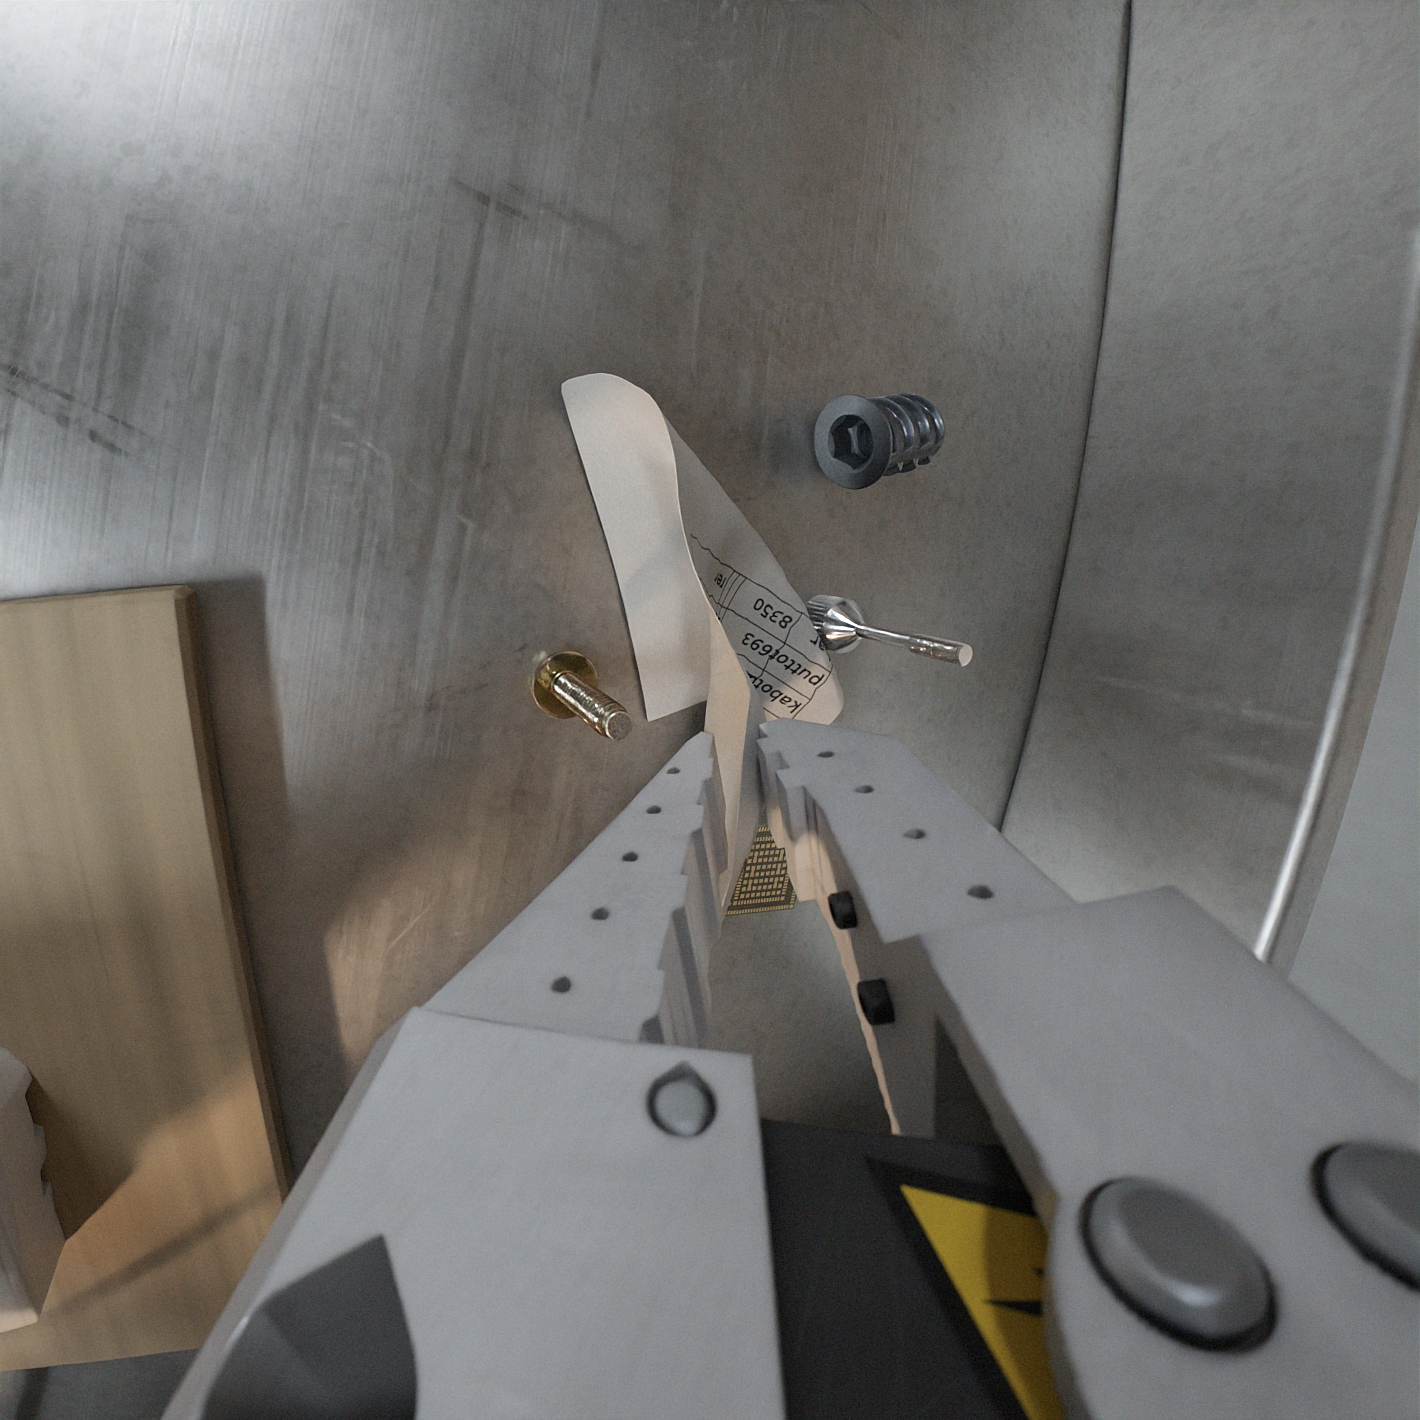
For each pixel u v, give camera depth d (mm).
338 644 120
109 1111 110
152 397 111
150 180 106
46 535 110
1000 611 147
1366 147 93
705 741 93
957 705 147
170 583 114
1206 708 113
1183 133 125
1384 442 91
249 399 113
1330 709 94
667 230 123
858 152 128
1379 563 91
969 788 151
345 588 120
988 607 146
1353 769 94
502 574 124
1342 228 97
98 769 104
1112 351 140
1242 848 103
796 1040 150
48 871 104
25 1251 97
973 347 138
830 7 124
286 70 108
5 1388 125
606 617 129
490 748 127
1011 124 134
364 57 110
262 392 114
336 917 126
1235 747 107
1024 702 152
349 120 111
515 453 122
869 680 141
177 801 107
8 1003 105
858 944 57
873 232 130
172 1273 116
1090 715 136
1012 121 134
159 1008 110
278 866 123
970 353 138
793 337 130
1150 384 131
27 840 103
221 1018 112
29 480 108
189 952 110
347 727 122
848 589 138
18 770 102
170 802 106
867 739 78
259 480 115
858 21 125
